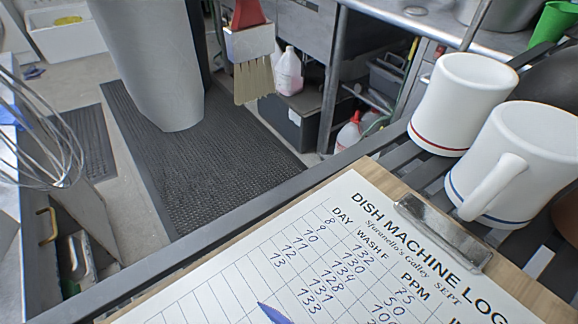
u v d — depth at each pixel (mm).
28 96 2226
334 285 231
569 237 262
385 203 289
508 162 223
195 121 240
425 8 920
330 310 217
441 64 308
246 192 1577
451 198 295
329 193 297
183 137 1886
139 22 167
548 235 271
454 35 786
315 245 255
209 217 1450
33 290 451
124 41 174
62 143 1833
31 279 461
